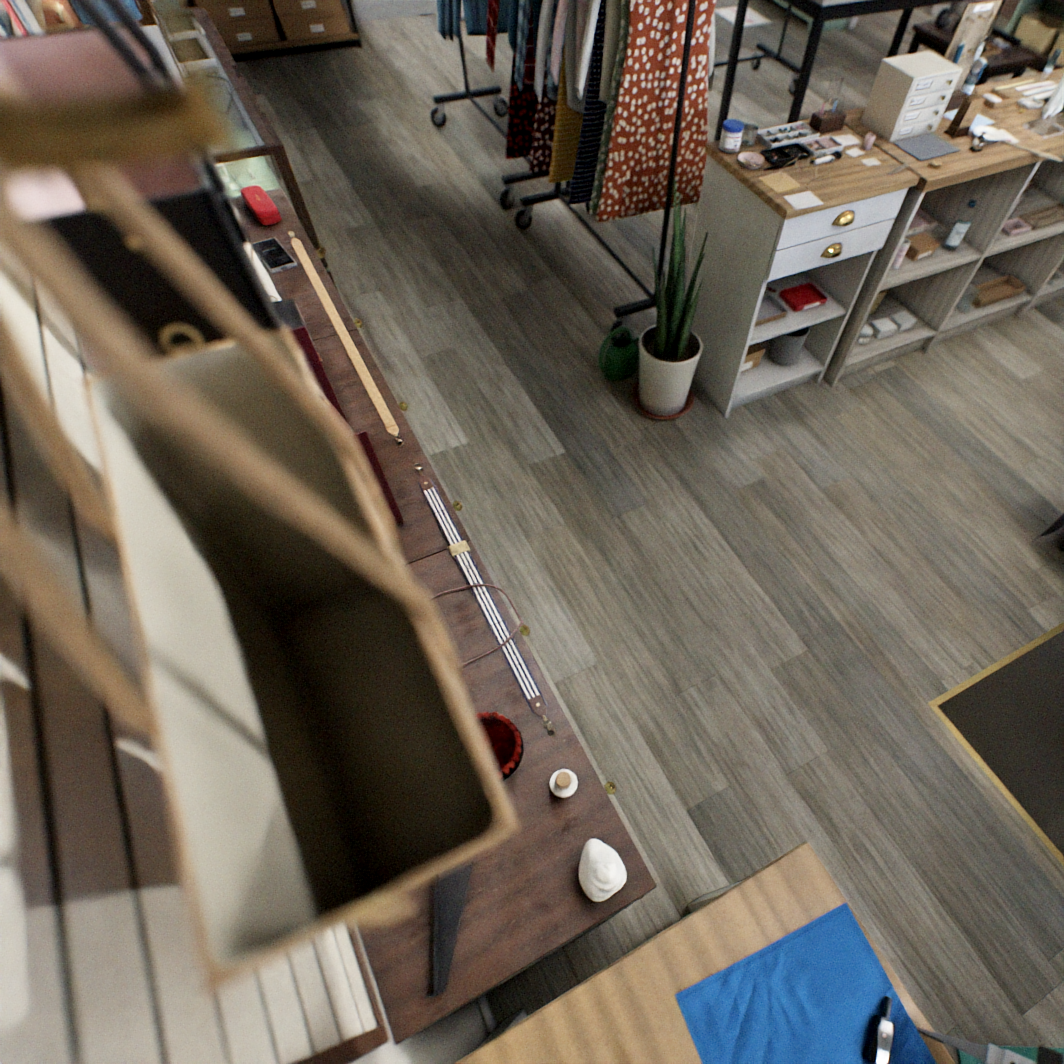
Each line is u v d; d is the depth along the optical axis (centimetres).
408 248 323.3
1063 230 276.9
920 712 207.5
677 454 260.6
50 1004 33.1
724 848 181.8
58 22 128.4
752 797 189.8
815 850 183.0
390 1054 81.3
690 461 259.0
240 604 47.6
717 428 269.9
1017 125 233.9
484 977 88.7
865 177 206.3
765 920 91.0
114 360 15.5
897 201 214.8
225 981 22.5
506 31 292.1
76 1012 34.6
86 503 30.5
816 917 91.6
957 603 230.8
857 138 220.4
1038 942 174.1
